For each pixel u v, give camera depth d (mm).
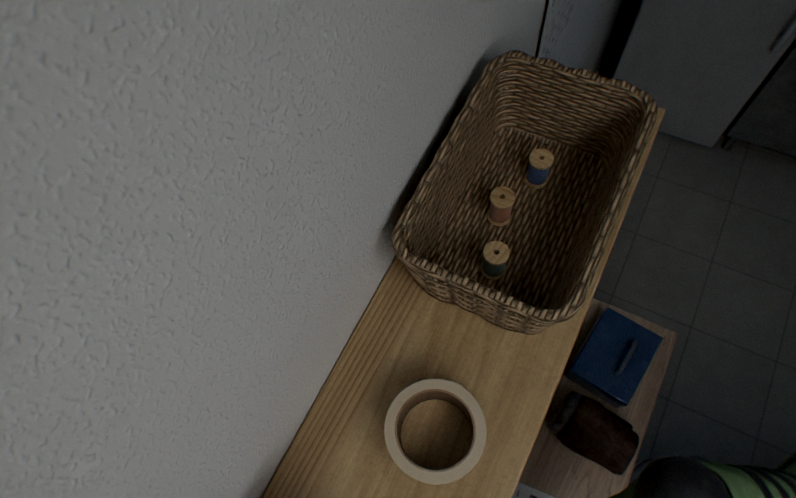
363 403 548
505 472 507
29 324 196
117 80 189
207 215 268
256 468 479
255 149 283
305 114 314
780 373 2052
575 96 584
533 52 901
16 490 222
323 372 547
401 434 531
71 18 165
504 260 544
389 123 440
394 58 397
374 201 482
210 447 376
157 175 225
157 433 305
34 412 214
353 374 561
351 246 475
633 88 545
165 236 245
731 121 2276
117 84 189
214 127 246
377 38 359
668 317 2186
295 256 379
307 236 384
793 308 2150
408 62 424
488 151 653
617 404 1278
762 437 1965
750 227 2314
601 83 555
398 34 387
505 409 531
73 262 203
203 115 236
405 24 390
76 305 213
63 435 235
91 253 209
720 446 1966
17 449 214
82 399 237
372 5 334
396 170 503
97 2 170
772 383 2039
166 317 270
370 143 420
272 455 505
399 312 585
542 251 592
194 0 205
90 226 203
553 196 619
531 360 549
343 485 517
